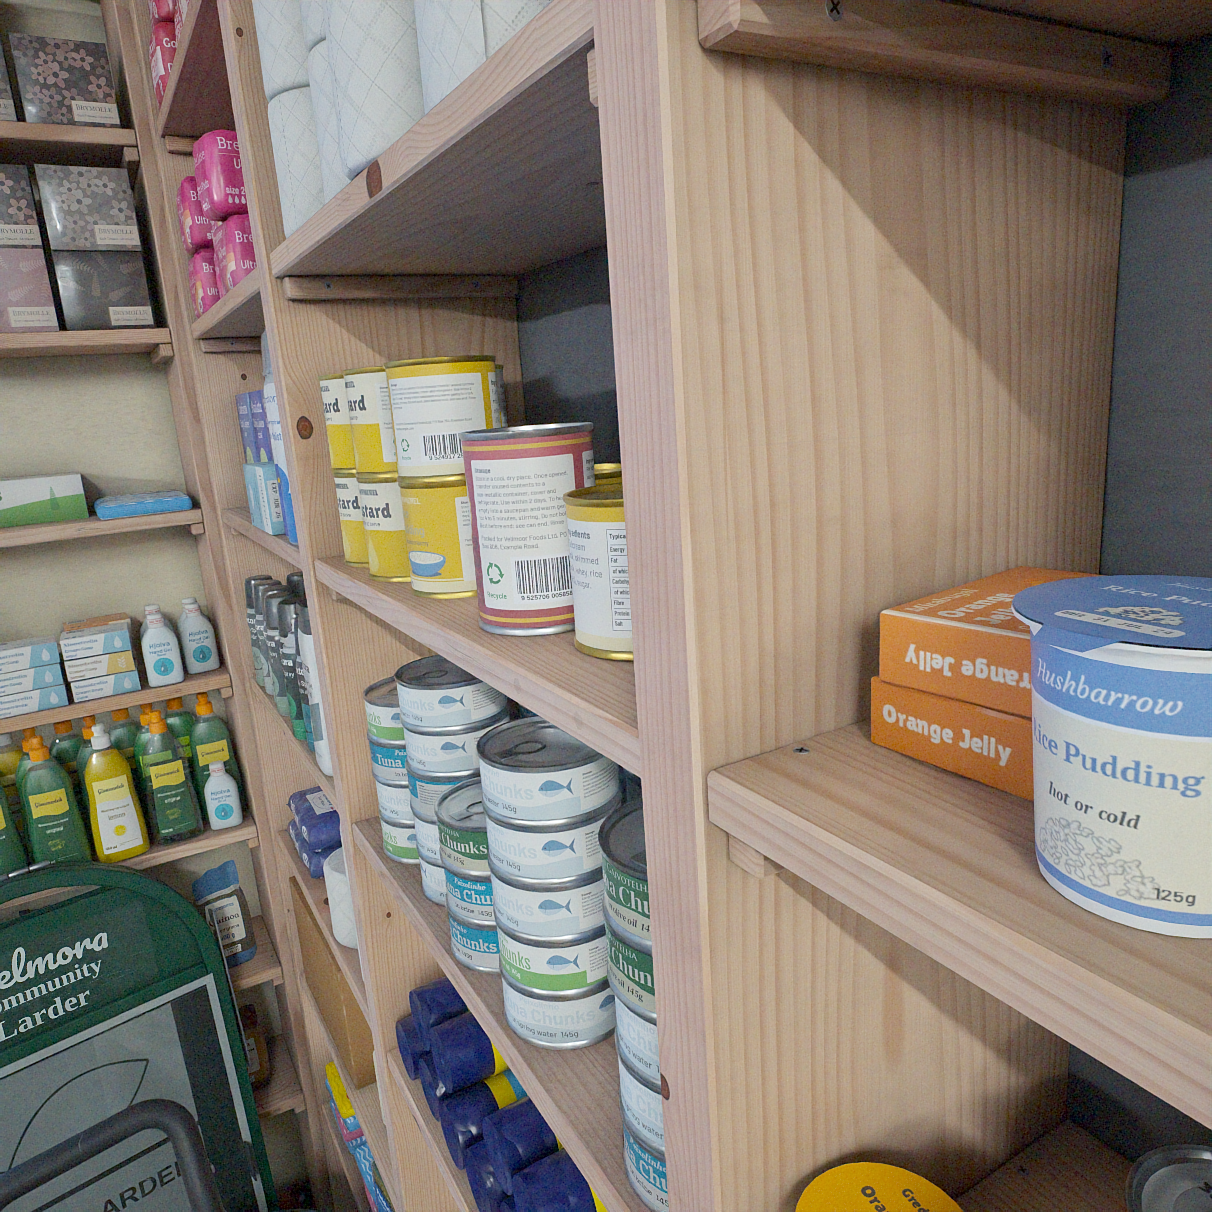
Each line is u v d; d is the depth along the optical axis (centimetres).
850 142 29.0
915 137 30.3
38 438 136.9
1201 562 36.4
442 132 39.8
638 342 28.7
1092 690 19.5
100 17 132.0
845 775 29.1
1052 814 21.5
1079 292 36.0
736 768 30.2
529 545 47.5
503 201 51.9
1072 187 34.7
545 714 41.2
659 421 28.4
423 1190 97.1
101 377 139.7
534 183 48.1
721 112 26.4
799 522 30.6
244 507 130.0
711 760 30.5
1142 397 37.2
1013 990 20.6
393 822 77.0
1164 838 19.3
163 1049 134.8
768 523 30.0
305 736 107.8
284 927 149.8
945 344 32.7
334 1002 124.2
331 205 56.3
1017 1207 41.8
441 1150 79.2
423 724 66.8
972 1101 42.1
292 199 67.3
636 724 34.8
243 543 132.7
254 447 121.8
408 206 51.3
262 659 125.9
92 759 132.7
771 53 26.3
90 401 139.5
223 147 95.2
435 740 66.9
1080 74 31.2
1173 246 35.2
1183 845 19.2
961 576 35.3
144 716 141.4
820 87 28.0
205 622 139.9
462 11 39.3
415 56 47.1
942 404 33.2
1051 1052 45.0
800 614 31.4
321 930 126.4
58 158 124.5
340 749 84.1
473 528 49.5
